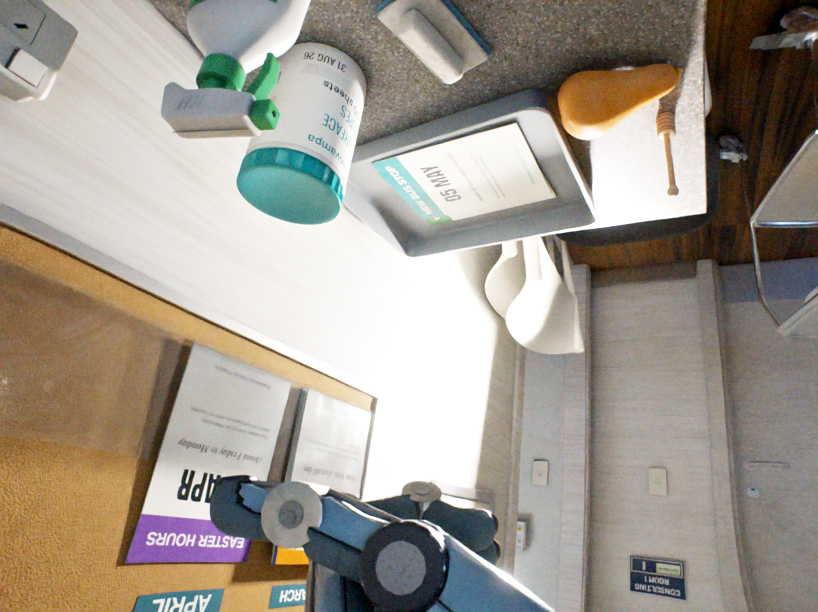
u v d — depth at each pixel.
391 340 0.883
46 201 0.410
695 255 2.475
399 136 0.634
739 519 2.041
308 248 0.705
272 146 0.473
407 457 0.904
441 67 0.493
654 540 2.132
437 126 0.602
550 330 1.368
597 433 2.420
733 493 2.068
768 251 2.352
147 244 0.491
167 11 0.512
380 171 0.710
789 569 1.952
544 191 0.706
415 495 0.190
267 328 0.626
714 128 1.702
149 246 0.492
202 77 0.367
